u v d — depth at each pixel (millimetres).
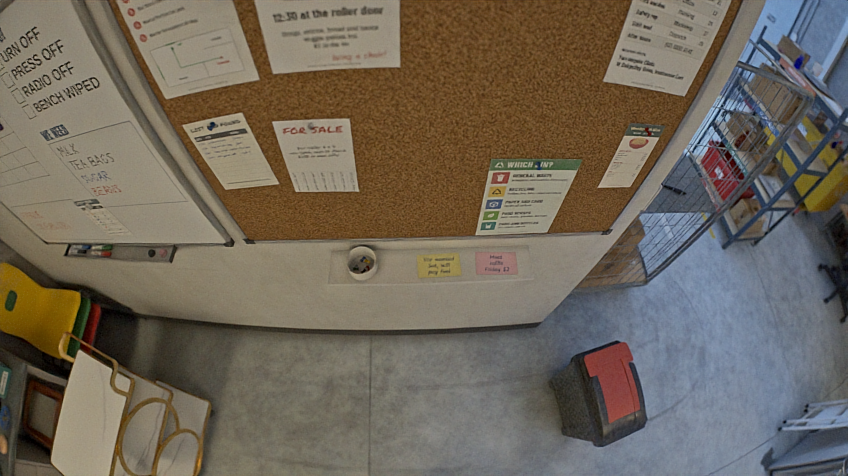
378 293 1309
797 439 1046
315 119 596
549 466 1362
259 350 1751
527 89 545
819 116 1624
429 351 1752
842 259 1759
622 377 1154
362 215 852
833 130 893
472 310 1498
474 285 1261
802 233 2018
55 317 1185
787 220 2118
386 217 861
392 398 1613
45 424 881
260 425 1511
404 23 450
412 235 933
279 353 1745
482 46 481
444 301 1391
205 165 680
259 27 436
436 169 717
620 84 518
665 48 441
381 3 421
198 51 453
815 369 1289
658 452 1305
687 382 1505
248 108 564
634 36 434
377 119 604
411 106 581
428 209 835
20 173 618
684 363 1575
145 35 405
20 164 588
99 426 833
